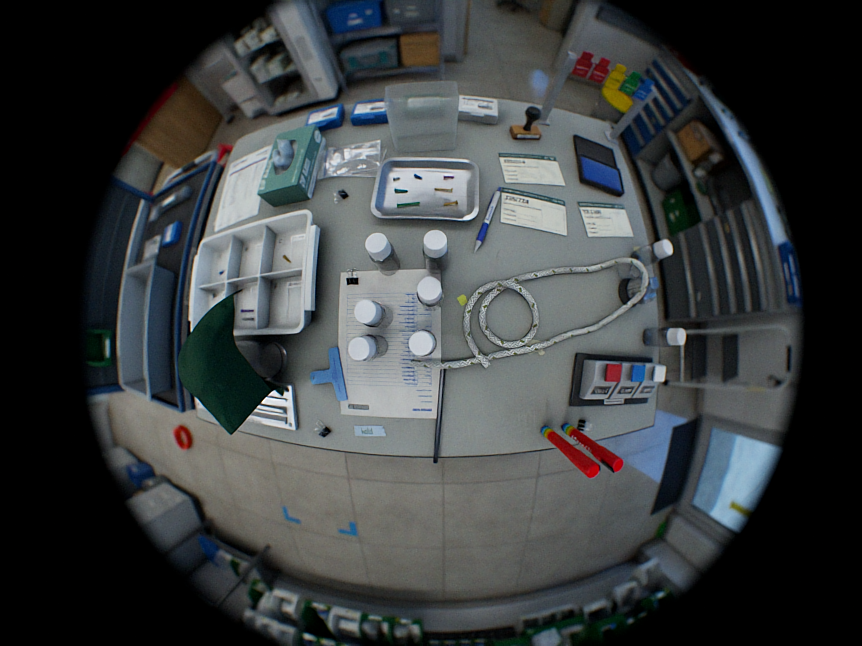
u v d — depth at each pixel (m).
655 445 1.227
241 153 0.381
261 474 1.217
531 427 0.347
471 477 1.227
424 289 0.273
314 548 1.181
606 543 1.176
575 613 0.733
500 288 0.349
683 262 1.035
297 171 0.317
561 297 0.359
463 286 0.360
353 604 1.034
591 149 0.376
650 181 1.243
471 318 0.357
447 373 0.353
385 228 0.366
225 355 0.217
